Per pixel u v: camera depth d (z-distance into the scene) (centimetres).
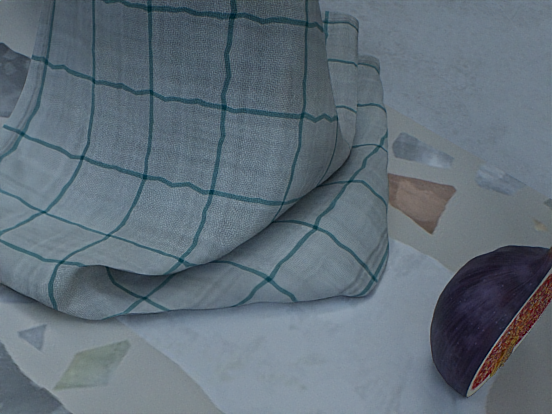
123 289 40.0
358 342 40.1
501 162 47.4
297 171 40.2
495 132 48.6
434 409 38.6
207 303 39.5
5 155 43.8
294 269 40.2
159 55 39.2
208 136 39.6
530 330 40.3
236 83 38.3
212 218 40.0
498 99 50.1
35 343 38.5
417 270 42.7
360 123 46.7
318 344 39.9
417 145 47.4
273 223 42.0
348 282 40.9
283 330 40.1
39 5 50.6
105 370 38.1
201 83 38.8
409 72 50.7
